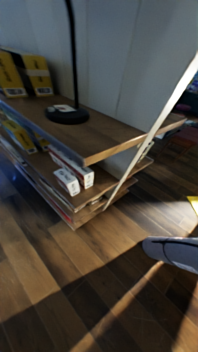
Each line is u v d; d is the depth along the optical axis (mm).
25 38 336
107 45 209
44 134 229
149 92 212
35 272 792
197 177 1651
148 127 257
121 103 264
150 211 1203
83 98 334
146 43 174
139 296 769
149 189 1402
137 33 173
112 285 791
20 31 332
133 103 245
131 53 194
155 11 149
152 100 218
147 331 675
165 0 139
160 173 1621
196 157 2005
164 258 706
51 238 939
